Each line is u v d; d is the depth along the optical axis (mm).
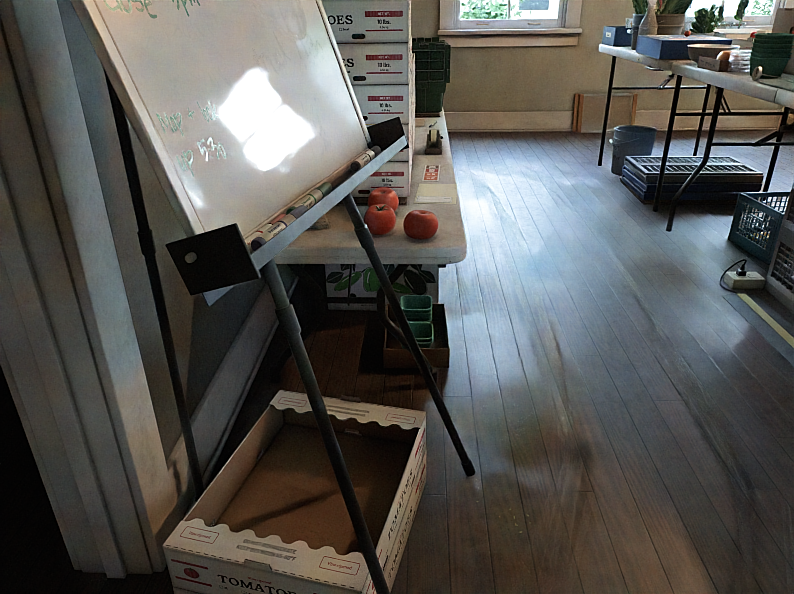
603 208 3180
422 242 1414
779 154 4196
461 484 1386
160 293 1077
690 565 1180
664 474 1405
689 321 2064
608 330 2016
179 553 993
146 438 1106
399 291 2125
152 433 1130
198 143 683
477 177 3767
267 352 1920
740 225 2719
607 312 2131
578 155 4253
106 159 999
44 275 896
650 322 2061
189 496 1318
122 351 1015
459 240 1422
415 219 1390
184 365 1332
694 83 4838
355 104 1131
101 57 583
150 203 1161
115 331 992
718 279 2365
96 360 965
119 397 1006
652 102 4915
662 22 3108
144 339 1139
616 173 3772
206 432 1420
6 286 906
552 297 2244
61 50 839
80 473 1053
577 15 4637
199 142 685
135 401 1062
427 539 1246
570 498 1342
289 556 976
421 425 1275
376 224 1427
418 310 1924
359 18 1464
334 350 1925
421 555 1210
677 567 1176
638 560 1192
